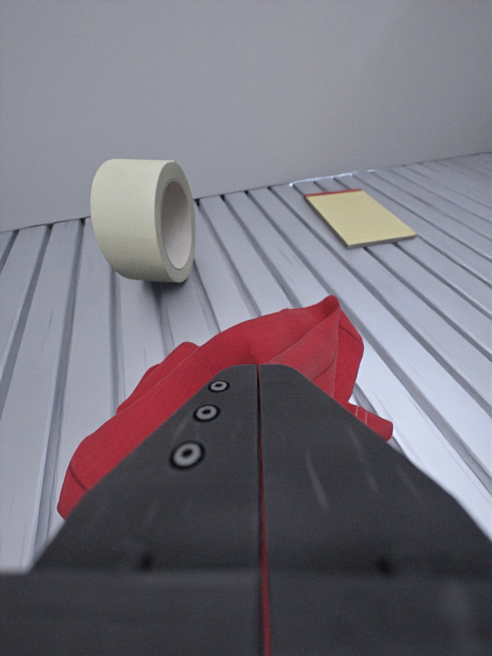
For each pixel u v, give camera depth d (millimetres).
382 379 175
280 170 372
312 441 52
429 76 340
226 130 305
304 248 278
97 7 200
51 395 168
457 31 308
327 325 148
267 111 304
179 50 236
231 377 85
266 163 355
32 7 189
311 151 365
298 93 301
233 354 144
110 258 182
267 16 239
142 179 161
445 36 308
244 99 286
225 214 328
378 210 322
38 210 298
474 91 383
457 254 272
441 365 191
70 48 211
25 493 132
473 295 230
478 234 305
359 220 305
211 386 79
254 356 139
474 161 471
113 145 276
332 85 307
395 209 339
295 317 167
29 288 240
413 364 183
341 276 247
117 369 192
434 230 304
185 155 310
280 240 289
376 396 167
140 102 256
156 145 291
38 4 189
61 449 146
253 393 73
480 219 322
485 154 492
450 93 371
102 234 169
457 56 332
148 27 218
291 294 236
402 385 173
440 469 139
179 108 271
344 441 52
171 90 257
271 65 270
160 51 232
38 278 261
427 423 156
